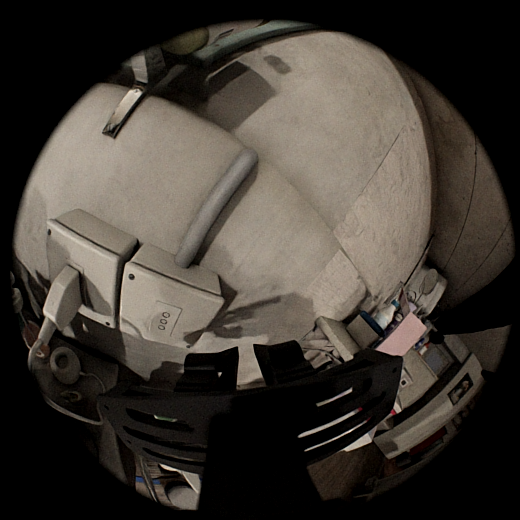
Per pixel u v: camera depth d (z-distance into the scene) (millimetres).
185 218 107
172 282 91
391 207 238
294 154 131
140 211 87
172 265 106
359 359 56
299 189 158
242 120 93
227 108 80
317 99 89
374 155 155
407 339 149
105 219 73
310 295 232
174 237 112
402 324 165
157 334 108
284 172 141
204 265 138
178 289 94
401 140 141
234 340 226
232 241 135
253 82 65
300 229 154
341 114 105
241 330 216
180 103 60
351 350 226
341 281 249
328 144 132
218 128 75
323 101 91
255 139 110
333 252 194
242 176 92
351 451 642
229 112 84
